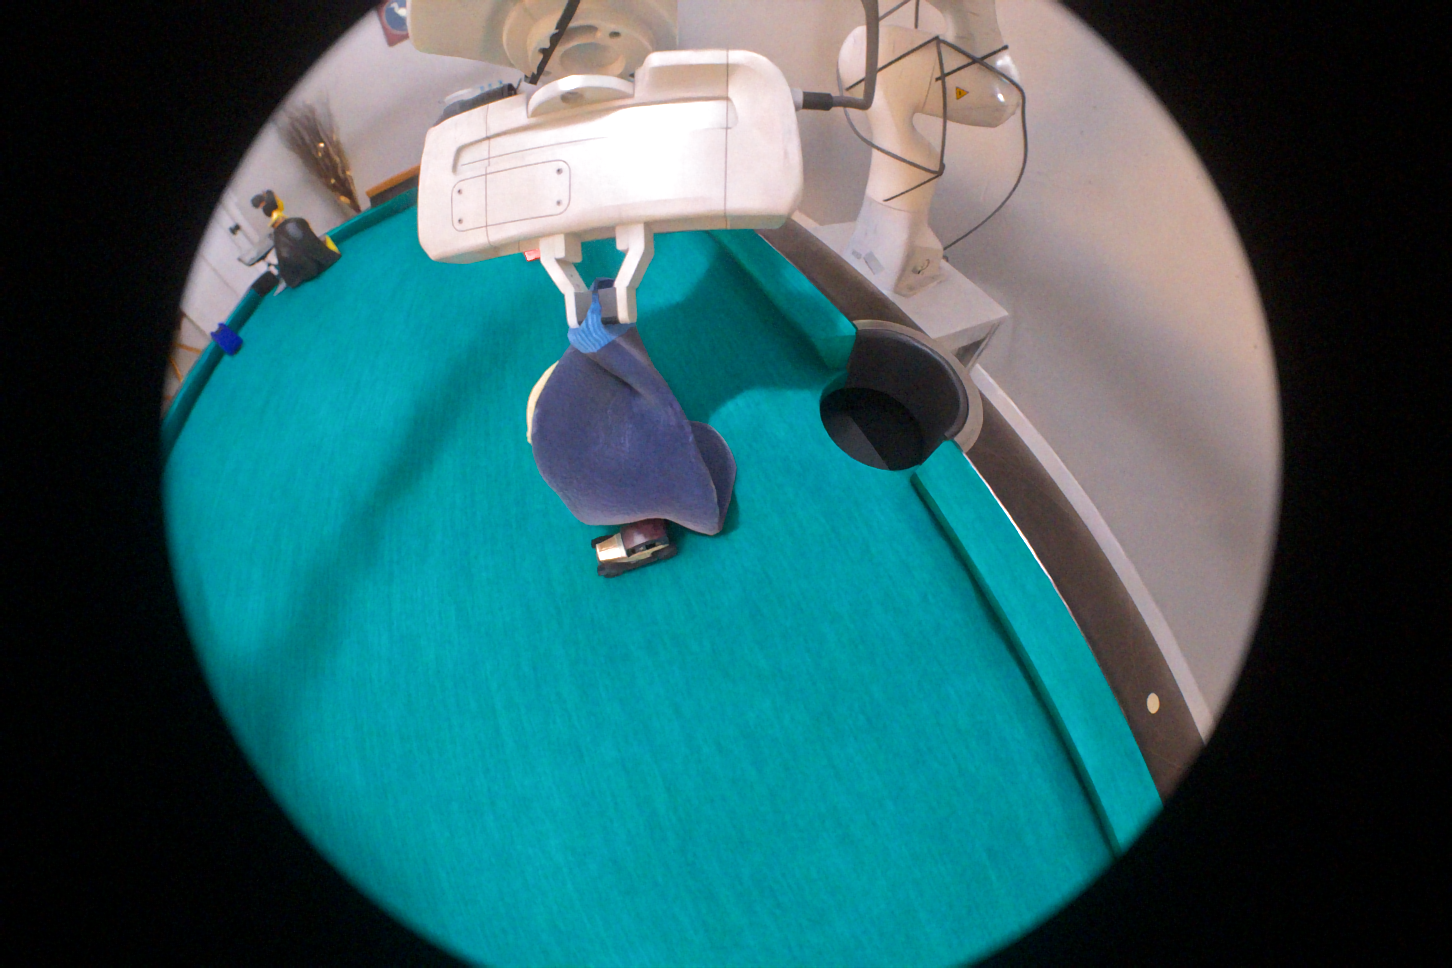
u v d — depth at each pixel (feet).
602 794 0.524
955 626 0.663
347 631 0.654
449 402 1.036
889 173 1.387
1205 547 1.743
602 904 0.407
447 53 0.314
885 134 1.255
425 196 0.430
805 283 1.058
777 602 0.716
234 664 0.547
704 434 0.908
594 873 0.440
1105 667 0.467
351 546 0.776
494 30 0.306
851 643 0.665
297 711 0.525
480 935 0.338
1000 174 2.572
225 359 1.495
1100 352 2.396
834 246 2.124
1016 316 3.141
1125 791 0.334
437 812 0.469
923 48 0.898
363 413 1.041
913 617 0.682
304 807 0.402
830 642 0.669
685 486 0.650
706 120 0.407
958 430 0.756
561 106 0.383
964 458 0.725
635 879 0.438
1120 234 1.825
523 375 1.076
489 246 0.480
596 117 0.404
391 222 2.240
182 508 0.829
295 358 1.309
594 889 0.423
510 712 0.597
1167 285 1.629
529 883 0.417
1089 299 2.320
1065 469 3.095
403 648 0.648
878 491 0.837
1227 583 1.542
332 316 1.479
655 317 1.189
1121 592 0.541
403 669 0.623
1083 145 1.740
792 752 0.564
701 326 1.155
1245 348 1.197
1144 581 2.377
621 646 0.676
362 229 2.332
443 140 0.396
